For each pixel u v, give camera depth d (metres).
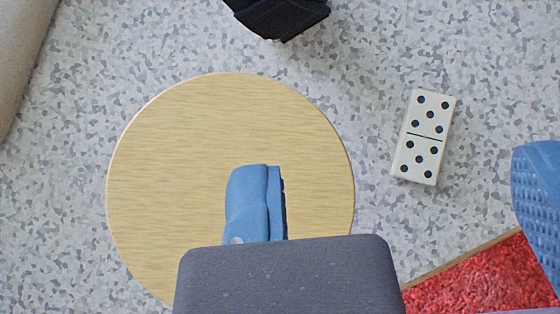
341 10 0.450
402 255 0.453
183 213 0.387
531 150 0.215
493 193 0.453
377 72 0.451
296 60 0.450
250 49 0.450
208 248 0.127
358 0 0.450
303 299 0.114
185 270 0.123
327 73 0.451
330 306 0.112
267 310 0.112
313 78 0.451
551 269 0.199
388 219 0.453
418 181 0.444
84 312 0.452
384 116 0.452
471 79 0.452
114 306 0.452
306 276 0.119
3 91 0.434
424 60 0.451
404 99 0.452
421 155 0.443
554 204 0.193
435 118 0.443
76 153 0.450
